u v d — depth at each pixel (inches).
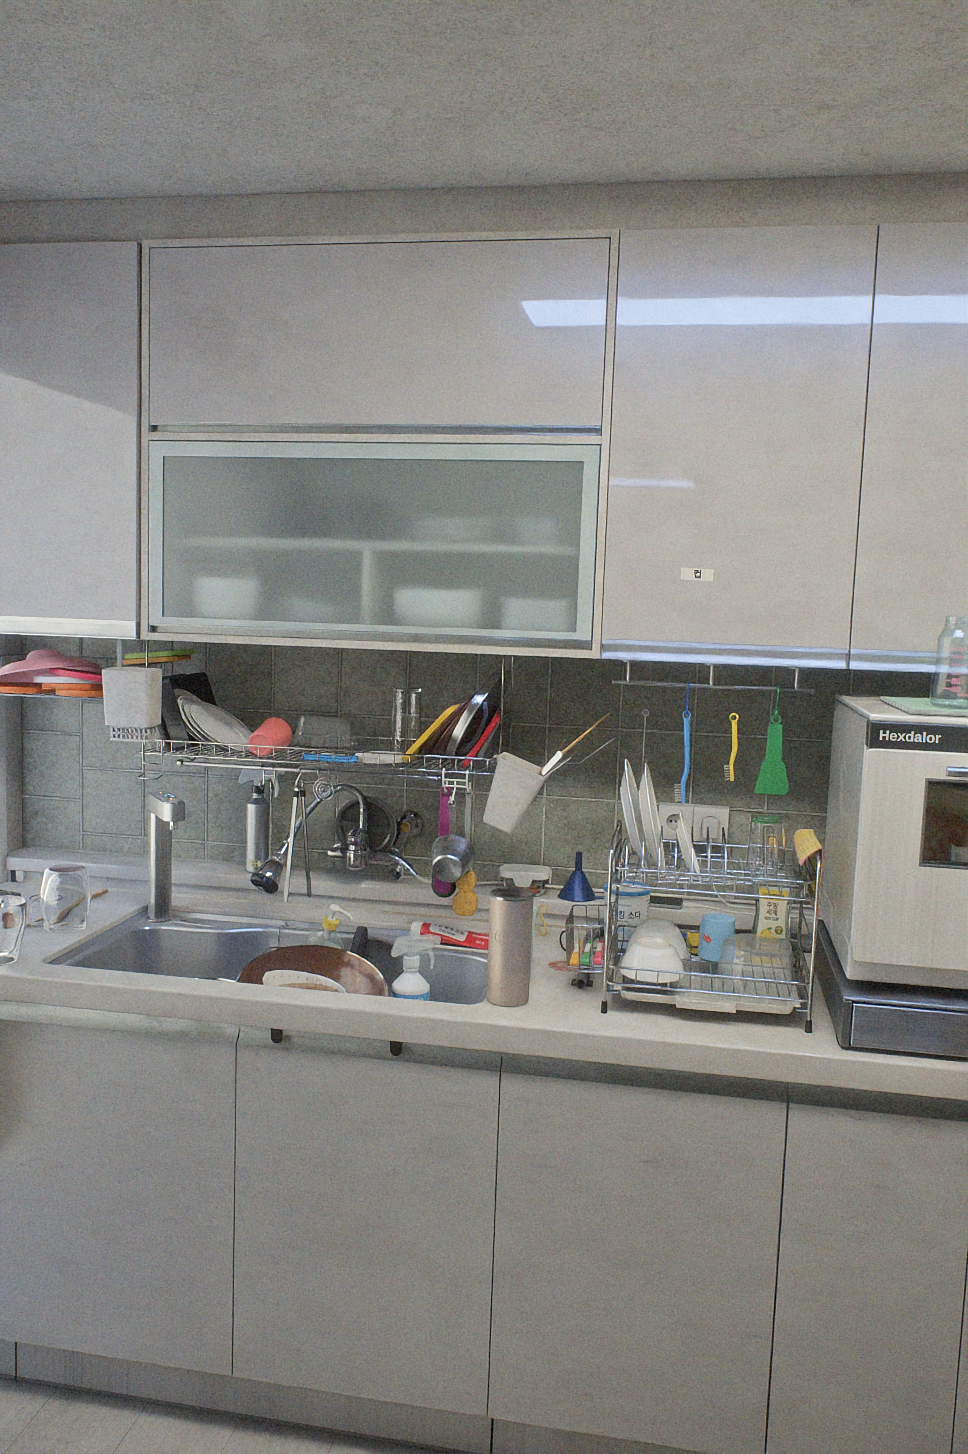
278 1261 83.96
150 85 72.60
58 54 68.80
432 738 95.68
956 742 72.40
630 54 66.38
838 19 61.68
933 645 84.81
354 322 90.17
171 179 89.07
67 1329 87.75
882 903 74.20
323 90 72.47
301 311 90.85
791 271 84.02
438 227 89.44
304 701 108.05
